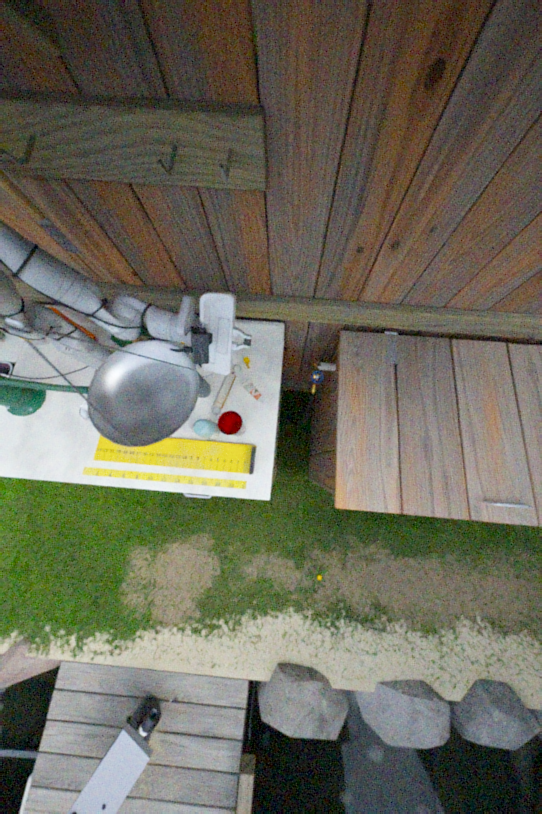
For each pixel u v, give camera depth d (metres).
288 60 0.312
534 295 0.666
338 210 0.489
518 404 0.779
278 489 1.590
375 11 0.273
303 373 1.389
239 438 0.839
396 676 1.361
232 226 0.542
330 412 0.996
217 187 0.436
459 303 0.722
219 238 0.575
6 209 0.548
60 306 0.849
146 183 0.441
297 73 0.322
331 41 0.295
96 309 0.449
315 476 1.282
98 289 0.448
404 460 0.729
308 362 1.233
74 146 0.394
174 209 0.516
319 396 1.384
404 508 0.693
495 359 0.818
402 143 0.381
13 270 0.371
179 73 0.330
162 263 0.667
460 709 1.313
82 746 1.280
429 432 0.752
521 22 0.272
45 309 0.606
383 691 1.333
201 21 0.289
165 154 0.394
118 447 0.821
